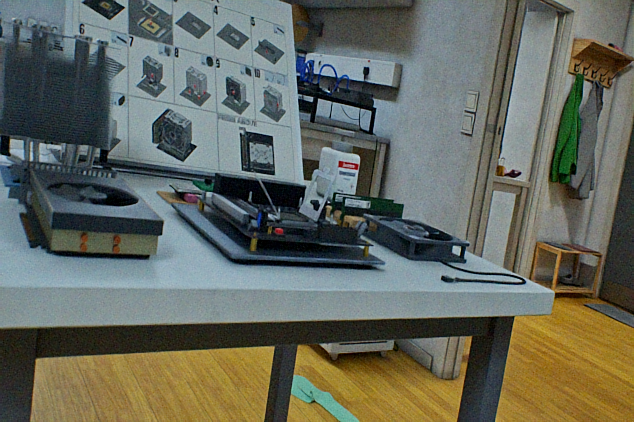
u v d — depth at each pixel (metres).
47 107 0.718
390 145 3.447
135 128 0.946
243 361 2.674
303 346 2.989
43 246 0.512
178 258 0.573
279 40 1.162
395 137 3.414
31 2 6.498
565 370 3.533
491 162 2.897
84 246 0.507
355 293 0.610
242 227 0.640
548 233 5.486
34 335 0.479
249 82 1.097
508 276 0.840
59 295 0.446
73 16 0.927
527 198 5.402
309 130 3.143
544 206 5.380
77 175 0.636
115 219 0.519
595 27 5.342
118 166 0.918
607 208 5.674
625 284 5.484
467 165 2.924
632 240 5.454
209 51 1.061
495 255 5.628
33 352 0.481
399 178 3.363
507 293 0.753
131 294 0.477
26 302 0.434
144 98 0.967
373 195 3.457
